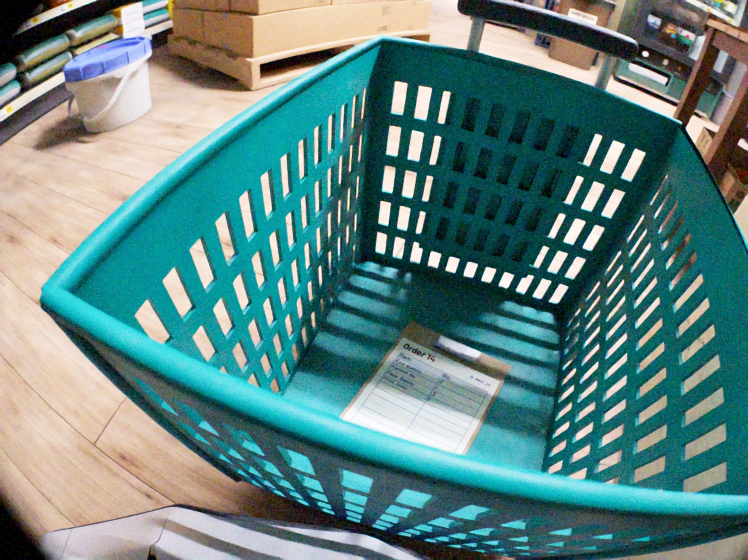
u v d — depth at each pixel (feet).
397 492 0.517
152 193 0.558
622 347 1.197
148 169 2.843
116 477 1.335
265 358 1.891
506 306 2.012
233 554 0.707
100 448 1.407
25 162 2.888
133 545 0.645
